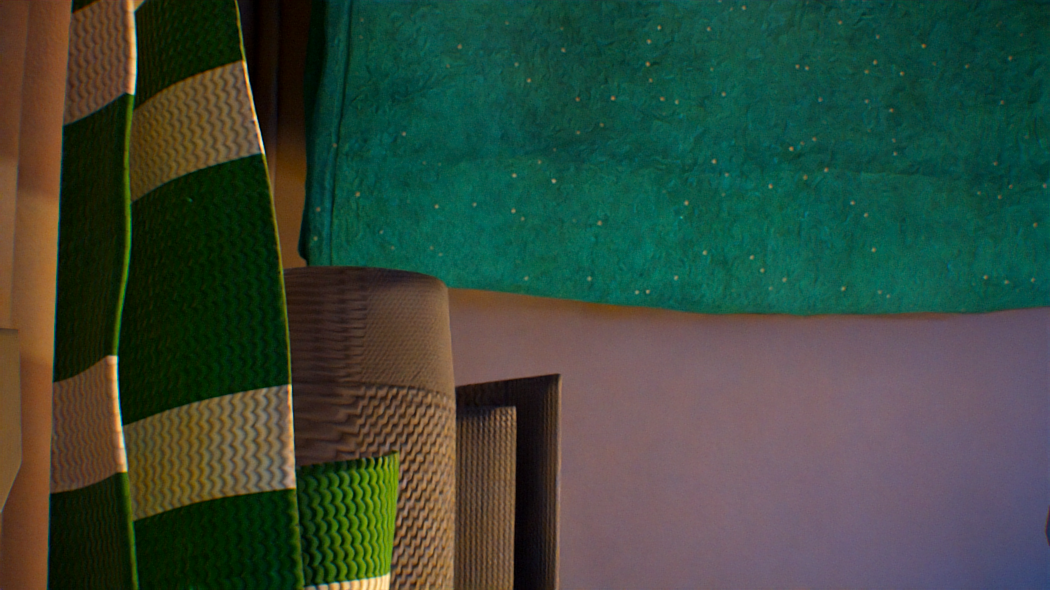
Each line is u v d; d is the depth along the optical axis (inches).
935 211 43.93
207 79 24.65
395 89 42.73
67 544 21.25
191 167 24.56
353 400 34.49
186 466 23.82
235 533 23.42
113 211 21.37
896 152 43.97
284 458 23.55
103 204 21.57
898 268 44.11
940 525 46.02
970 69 44.42
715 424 46.60
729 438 46.53
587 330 47.10
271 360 23.83
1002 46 44.47
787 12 44.21
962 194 44.02
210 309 24.09
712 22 43.73
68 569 21.21
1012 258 44.21
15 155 13.08
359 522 24.02
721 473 46.37
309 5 48.83
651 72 43.53
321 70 45.25
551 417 38.32
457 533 37.46
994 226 44.03
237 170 24.31
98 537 20.82
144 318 24.70
